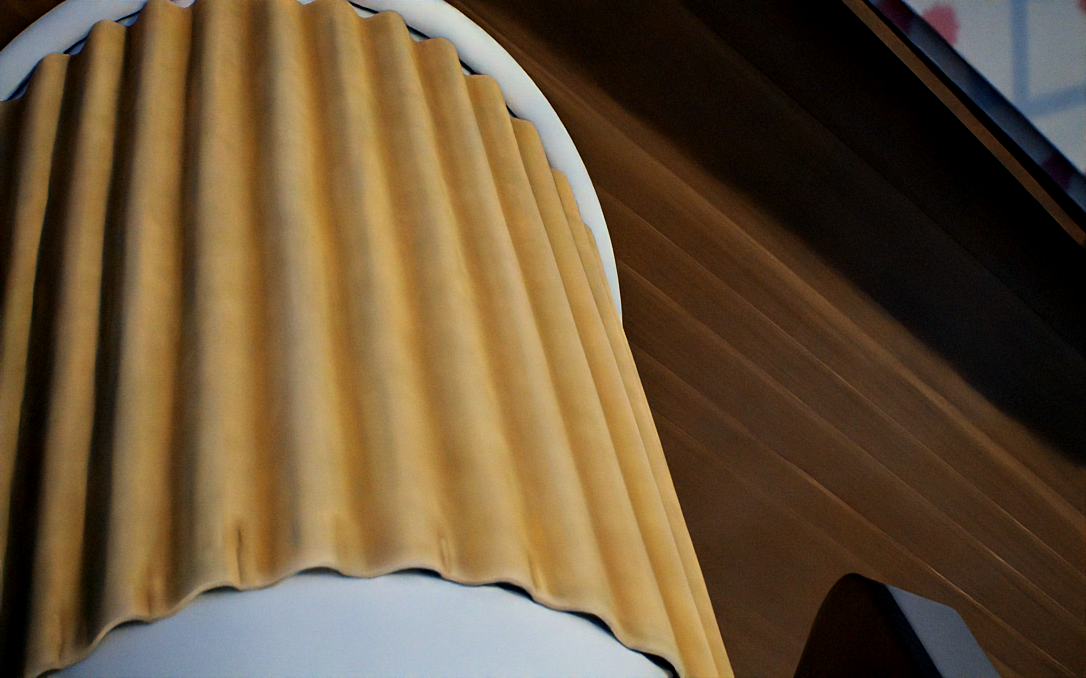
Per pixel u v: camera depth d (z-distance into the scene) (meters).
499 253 0.096
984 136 0.739
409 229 0.094
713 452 0.143
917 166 0.136
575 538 0.077
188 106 0.102
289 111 0.100
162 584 0.070
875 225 0.138
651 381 0.138
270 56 0.106
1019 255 0.142
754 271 0.137
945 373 0.145
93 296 0.088
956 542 0.153
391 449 0.076
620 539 0.081
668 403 0.140
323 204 0.094
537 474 0.080
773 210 0.135
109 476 0.075
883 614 0.090
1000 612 0.158
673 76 0.128
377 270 0.088
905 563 0.153
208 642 0.067
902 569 0.153
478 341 0.087
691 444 0.142
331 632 0.067
